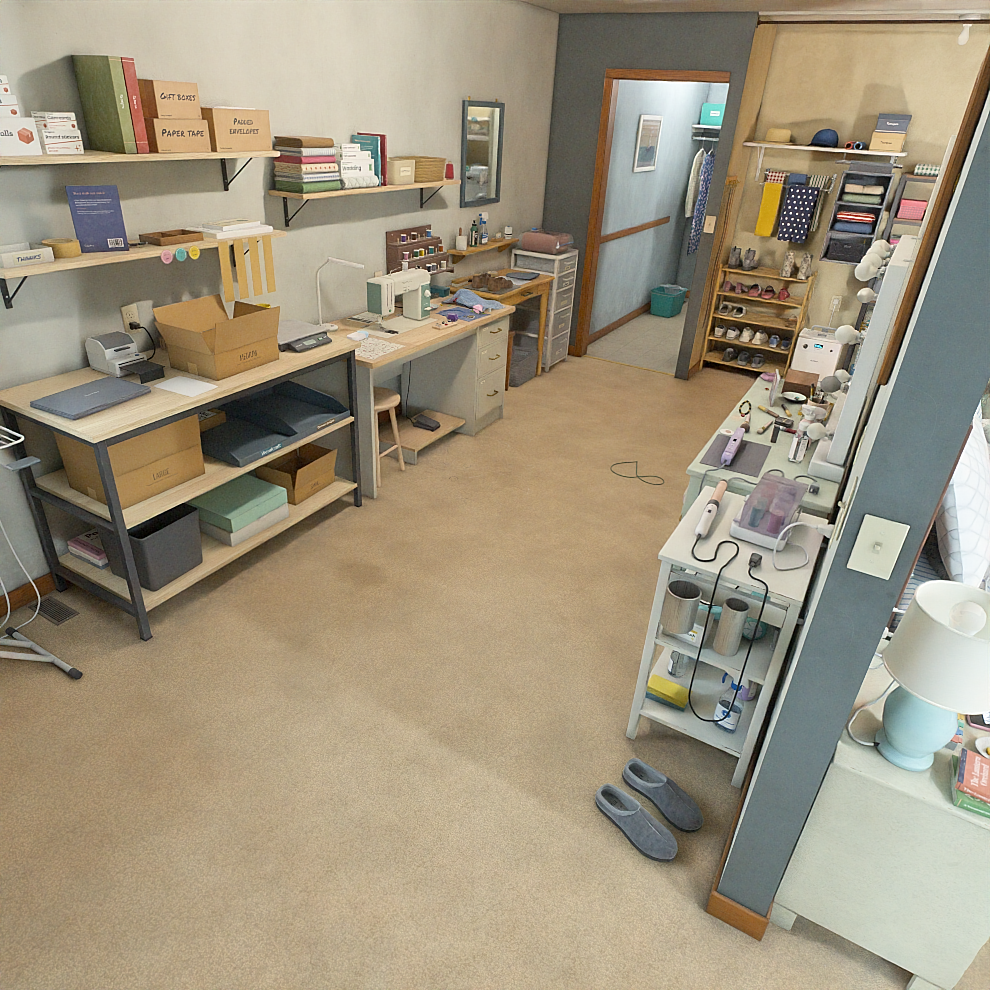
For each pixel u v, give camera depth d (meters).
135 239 2.737
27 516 2.680
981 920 1.498
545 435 4.466
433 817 2.029
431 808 2.055
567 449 4.296
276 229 3.324
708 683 2.371
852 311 5.326
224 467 2.803
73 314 2.612
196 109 2.603
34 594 2.782
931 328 1.068
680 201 7.426
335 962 1.675
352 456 3.429
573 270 5.431
